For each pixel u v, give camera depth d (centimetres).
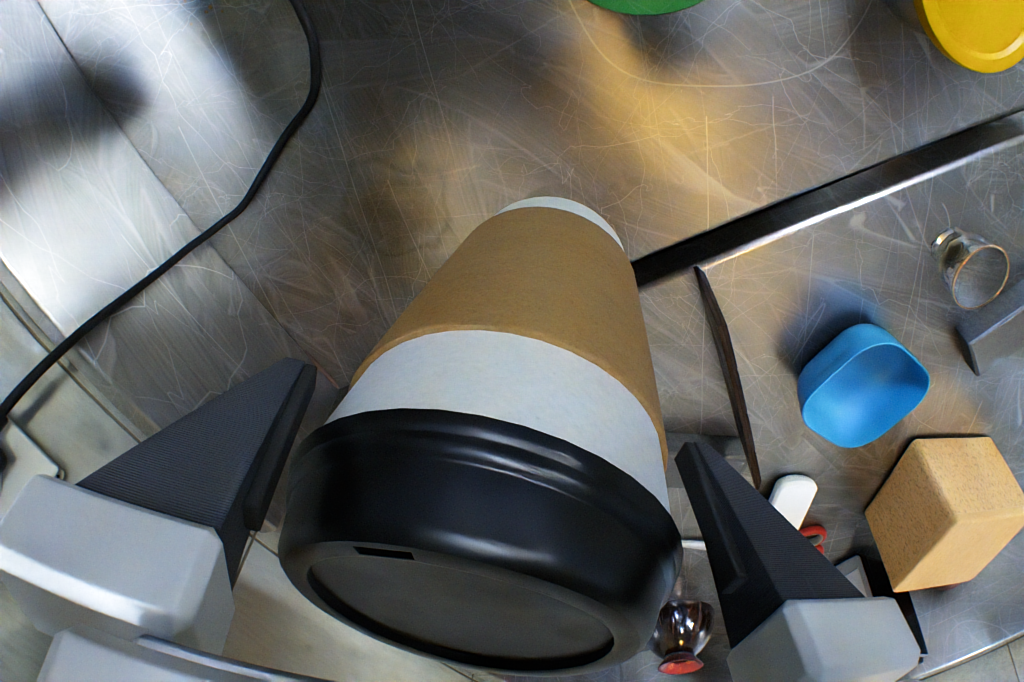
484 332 8.1
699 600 66.7
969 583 57.2
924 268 34.2
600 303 9.6
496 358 7.5
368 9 27.0
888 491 48.1
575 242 11.2
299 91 30.2
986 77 24.7
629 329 9.8
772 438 46.2
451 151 32.4
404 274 38.3
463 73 29.3
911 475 44.4
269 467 5.8
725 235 37.0
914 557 41.8
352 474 6.3
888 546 46.5
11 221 22.2
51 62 25.8
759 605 6.3
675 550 7.2
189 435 5.5
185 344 32.7
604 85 29.2
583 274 10.1
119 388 27.0
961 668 51.4
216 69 29.1
